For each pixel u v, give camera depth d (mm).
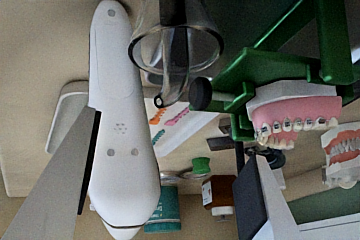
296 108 283
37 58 322
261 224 136
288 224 136
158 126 500
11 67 332
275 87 284
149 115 461
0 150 548
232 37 312
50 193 107
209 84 273
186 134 514
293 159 747
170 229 862
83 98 400
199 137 569
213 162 720
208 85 272
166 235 1005
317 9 251
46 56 321
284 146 332
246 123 346
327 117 285
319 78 264
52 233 100
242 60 251
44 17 271
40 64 332
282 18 284
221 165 747
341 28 253
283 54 256
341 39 252
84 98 400
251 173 150
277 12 284
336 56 249
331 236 740
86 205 936
